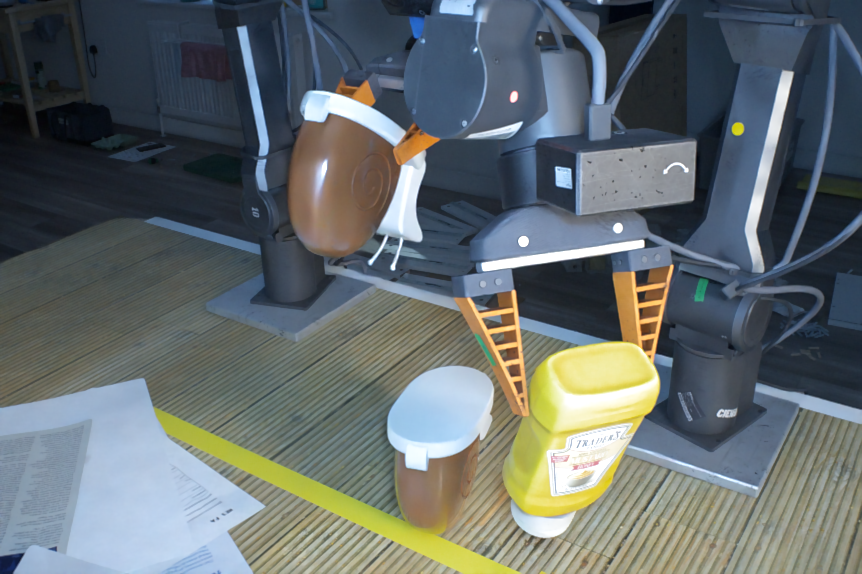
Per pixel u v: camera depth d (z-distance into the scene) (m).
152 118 4.961
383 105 3.982
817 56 3.882
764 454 0.768
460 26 0.426
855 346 2.586
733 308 0.728
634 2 0.586
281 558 0.684
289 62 1.014
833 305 2.796
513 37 0.438
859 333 2.657
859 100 3.849
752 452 0.771
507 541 0.695
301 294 1.059
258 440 0.828
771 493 0.738
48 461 0.799
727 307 0.732
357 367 0.946
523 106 0.446
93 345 1.004
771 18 0.646
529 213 0.478
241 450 0.814
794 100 0.703
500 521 0.717
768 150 0.703
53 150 4.701
